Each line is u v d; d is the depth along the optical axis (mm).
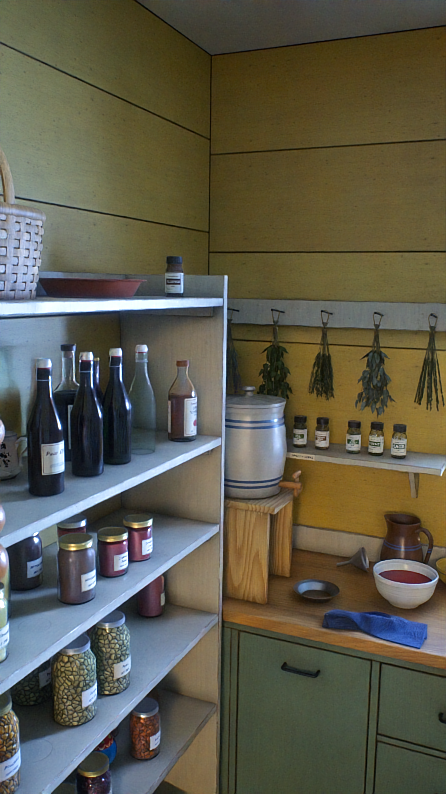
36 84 1625
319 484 2481
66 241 1772
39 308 1189
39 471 1357
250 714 2104
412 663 1879
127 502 2094
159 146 2157
